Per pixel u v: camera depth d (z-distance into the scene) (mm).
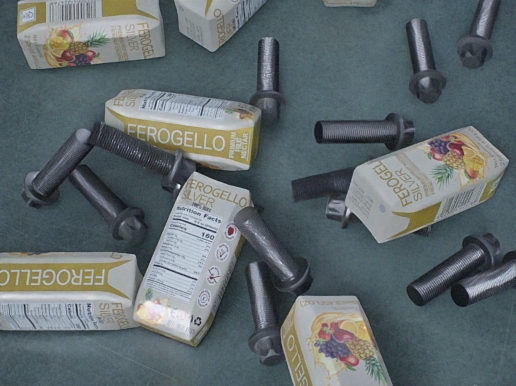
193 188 554
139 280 564
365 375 477
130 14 625
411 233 589
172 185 595
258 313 544
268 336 529
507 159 577
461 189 558
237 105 601
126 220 581
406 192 538
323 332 488
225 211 548
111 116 589
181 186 591
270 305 546
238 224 537
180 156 570
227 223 546
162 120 583
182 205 553
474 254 565
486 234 575
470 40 639
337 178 597
